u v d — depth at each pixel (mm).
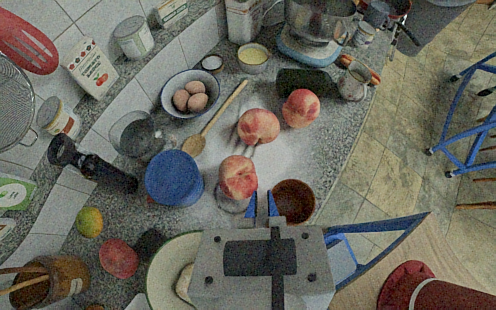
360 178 1397
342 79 506
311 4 539
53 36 265
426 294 308
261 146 524
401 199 1336
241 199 448
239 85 577
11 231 322
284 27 596
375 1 569
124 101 452
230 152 523
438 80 1649
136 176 515
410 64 1707
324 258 146
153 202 496
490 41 1775
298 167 507
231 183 423
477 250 1177
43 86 296
